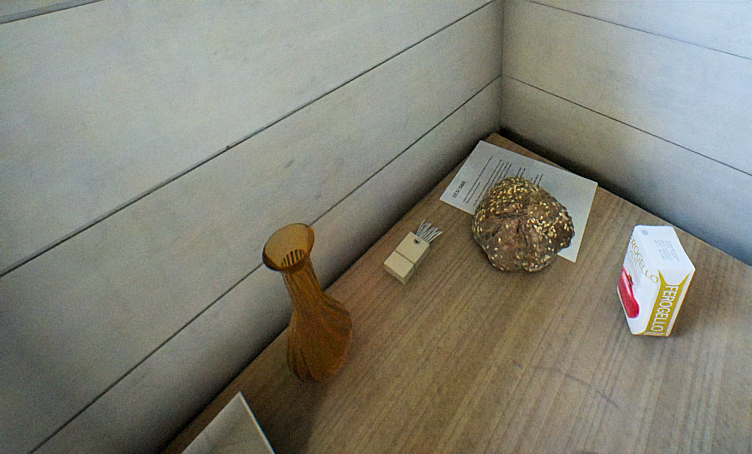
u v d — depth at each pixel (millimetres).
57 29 218
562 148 613
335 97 382
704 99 443
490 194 487
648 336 376
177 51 264
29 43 212
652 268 330
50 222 241
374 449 318
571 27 521
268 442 303
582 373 353
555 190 525
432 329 386
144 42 249
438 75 504
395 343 377
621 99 512
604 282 419
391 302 409
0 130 214
